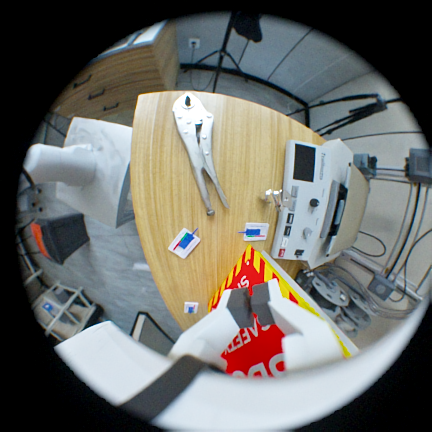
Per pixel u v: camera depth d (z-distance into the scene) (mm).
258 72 466
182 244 208
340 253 316
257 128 171
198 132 143
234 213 220
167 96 109
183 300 270
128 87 206
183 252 214
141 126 119
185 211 194
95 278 800
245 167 194
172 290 248
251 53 273
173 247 205
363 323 164
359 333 212
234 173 193
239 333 146
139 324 956
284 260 316
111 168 239
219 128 157
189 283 252
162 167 157
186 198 187
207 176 183
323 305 280
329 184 179
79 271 691
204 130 140
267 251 280
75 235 489
